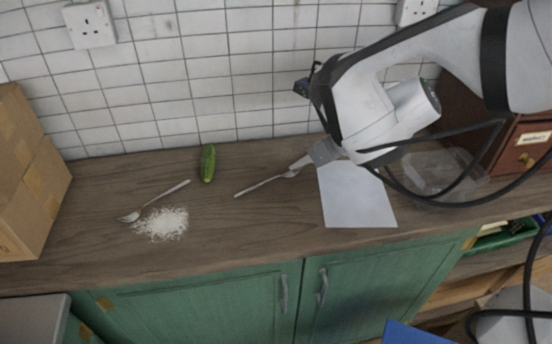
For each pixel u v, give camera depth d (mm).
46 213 611
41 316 505
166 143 825
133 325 718
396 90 490
